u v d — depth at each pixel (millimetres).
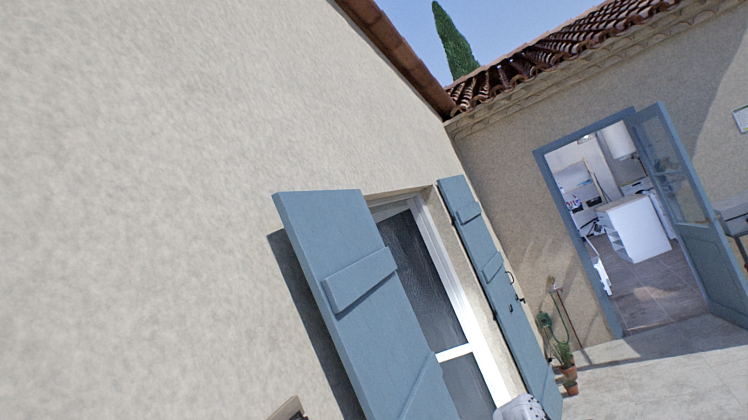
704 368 3437
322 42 2383
